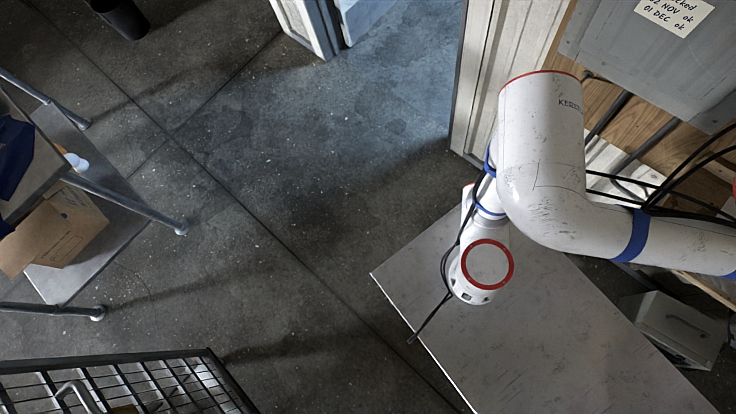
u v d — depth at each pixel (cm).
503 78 138.6
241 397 168.9
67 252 189.6
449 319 106.2
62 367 106.9
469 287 93.3
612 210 52.3
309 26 218.3
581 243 51.4
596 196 155.1
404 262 112.7
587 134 131.0
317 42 228.2
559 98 53.1
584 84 110.2
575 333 100.8
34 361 99.3
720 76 71.8
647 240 51.7
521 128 53.7
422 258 112.3
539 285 105.6
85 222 186.6
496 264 88.4
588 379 97.3
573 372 98.2
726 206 97.7
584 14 82.7
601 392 96.0
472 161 205.4
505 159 54.7
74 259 194.2
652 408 93.6
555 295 104.3
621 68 85.3
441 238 113.3
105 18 249.3
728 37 66.0
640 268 170.4
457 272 99.3
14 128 147.0
